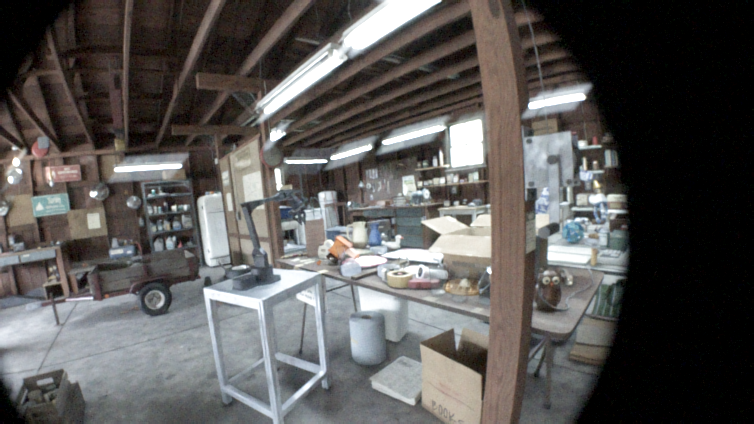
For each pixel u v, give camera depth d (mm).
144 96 3602
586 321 1870
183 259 3621
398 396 1585
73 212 5059
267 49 2568
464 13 2106
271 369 1342
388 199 6490
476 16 645
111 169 5442
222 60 4379
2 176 4402
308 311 3066
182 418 1585
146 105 4794
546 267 1169
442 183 5153
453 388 1283
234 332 2731
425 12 4367
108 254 5518
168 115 4094
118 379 2026
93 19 2980
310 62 1974
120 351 2493
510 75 615
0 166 4362
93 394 1832
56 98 3897
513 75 609
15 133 4131
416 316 2651
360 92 4054
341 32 2536
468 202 5037
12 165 4489
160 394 1828
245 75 3071
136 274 3339
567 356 1643
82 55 2304
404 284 1245
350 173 7583
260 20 3777
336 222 7706
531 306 718
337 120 5461
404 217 5776
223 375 1650
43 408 1231
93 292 3098
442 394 1351
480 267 1194
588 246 1519
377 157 6654
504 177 677
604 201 1385
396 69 3467
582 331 1736
